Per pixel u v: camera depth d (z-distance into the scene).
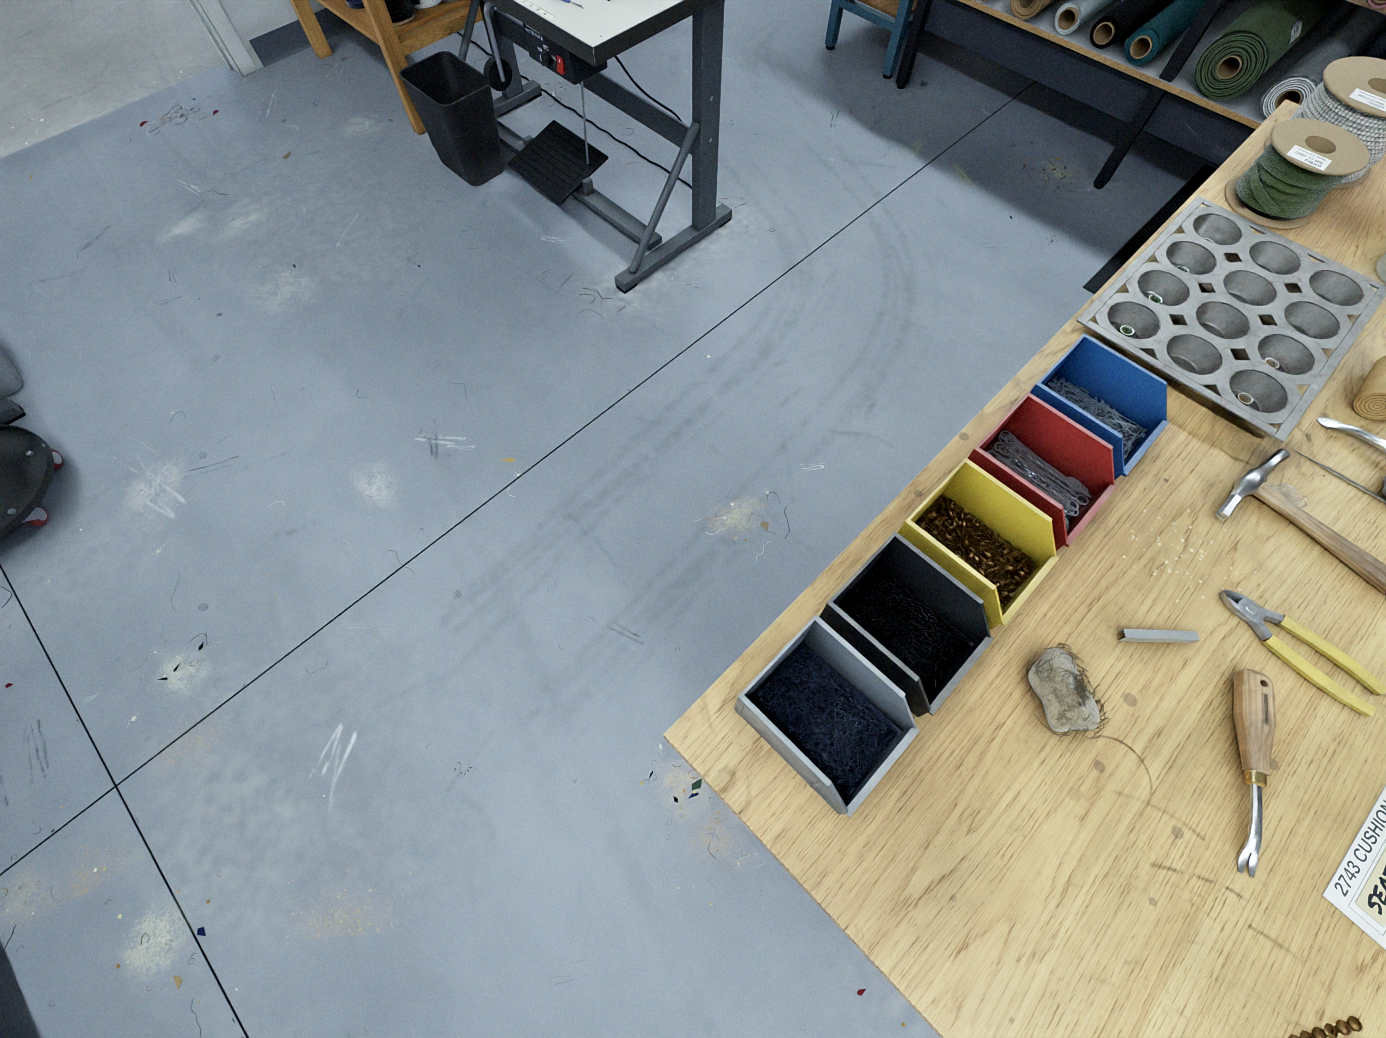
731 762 0.603
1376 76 0.919
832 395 1.866
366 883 1.305
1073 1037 0.507
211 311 2.036
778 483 1.731
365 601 1.584
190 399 1.876
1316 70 1.750
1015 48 2.215
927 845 0.570
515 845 1.335
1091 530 0.712
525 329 1.992
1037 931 0.540
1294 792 0.588
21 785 1.395
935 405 1.847
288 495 1.725
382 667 1.509
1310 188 0.883
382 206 2.262
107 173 2.357
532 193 2.289
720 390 1.877
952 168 2.336
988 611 0.634
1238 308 0.823
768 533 1.663
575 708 1.462
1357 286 0.841
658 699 1.470
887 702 0.590
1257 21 1.776
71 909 1.288
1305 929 0.539
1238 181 0.961
